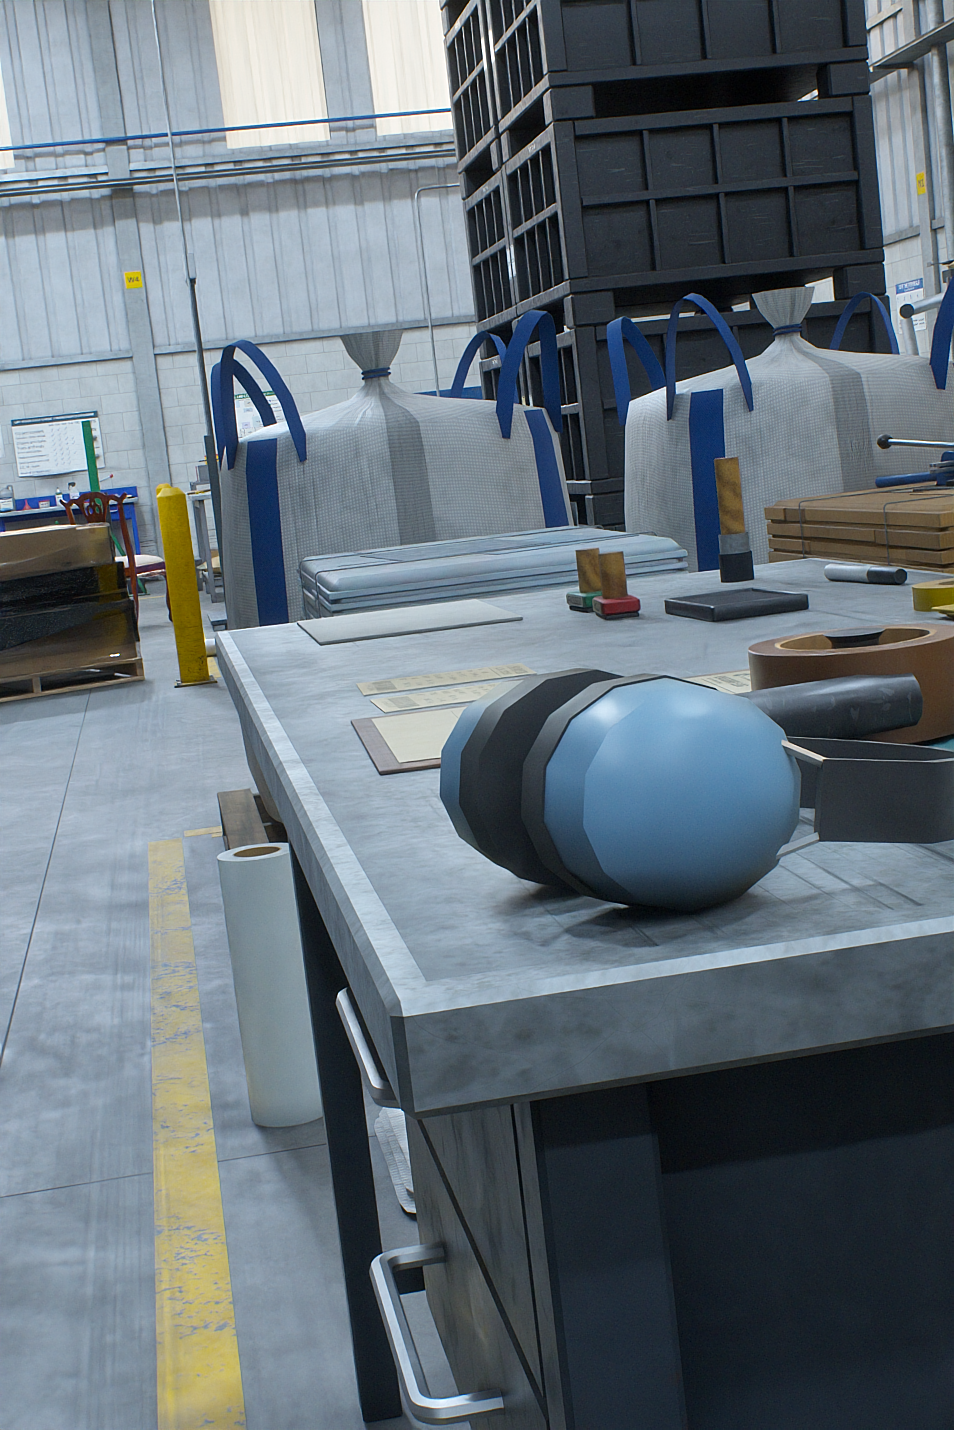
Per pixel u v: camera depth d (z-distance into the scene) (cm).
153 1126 335.0
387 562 394.8
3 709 1015.4
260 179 2098.6
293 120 2109.5
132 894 525.4
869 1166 77.7
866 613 164.7
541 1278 73.4
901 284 1700.7
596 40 707.3
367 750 118.2
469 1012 64.4
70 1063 377.5
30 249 2068.4
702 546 512.5
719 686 127.8
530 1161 72.3
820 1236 77.7
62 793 713.2
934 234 1616.0
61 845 609.4
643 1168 71.3
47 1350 252.7
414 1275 223.6
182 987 423.8
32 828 646.2
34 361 2078.3
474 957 68.8
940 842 78.3
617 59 709.3
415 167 2125.8
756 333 728.9
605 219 714.9
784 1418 78.3
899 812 72.7
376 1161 306.9
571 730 70.0
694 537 513.9
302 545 488.1
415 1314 251.1
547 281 758.8
